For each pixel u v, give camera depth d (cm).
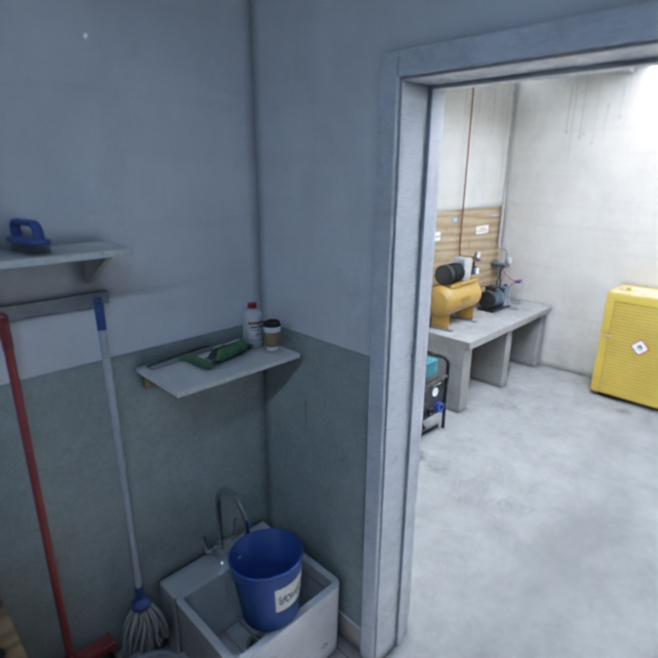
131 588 184.4
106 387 153.4
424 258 153.9
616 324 403.1
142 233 158.1
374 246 147.8
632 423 379.2
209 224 174.2
